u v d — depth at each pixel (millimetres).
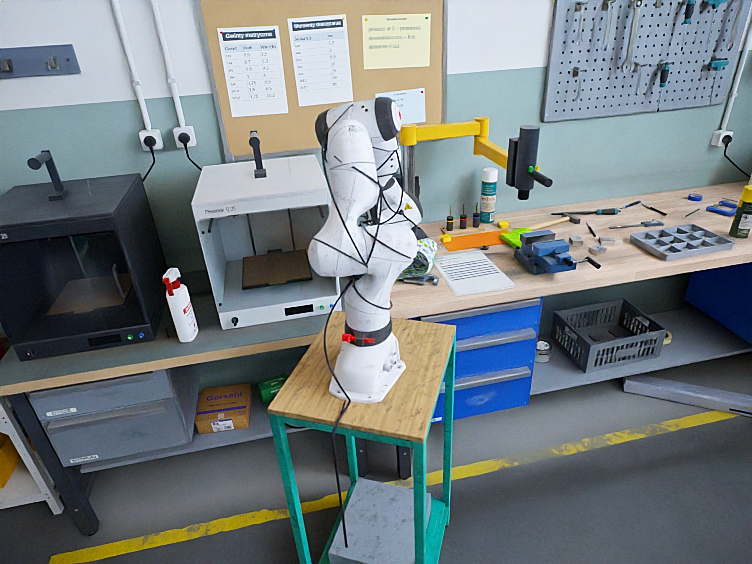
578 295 2685
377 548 1584
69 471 1809
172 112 1836
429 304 1656
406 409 1176
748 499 1950
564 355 2465
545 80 2085
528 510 1955
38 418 1643
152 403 1709
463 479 2096
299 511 1400
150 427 1758
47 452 1719
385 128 1184
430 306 1657
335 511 1992
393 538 1611
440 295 1703
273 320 1747
